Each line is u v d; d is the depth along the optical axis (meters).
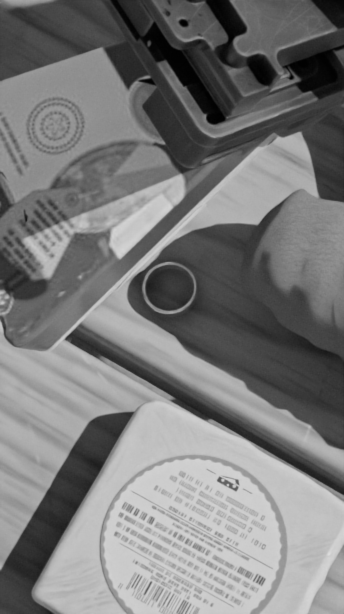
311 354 0.555
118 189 0.470
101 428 0.550
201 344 0.558
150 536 0.519
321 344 0.534
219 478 0.523
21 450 0.549
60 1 0.601
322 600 0.529
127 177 0.470
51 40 0.596
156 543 0.518
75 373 0.557
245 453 0.526
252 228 0.570
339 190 0.573
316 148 0.578
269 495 0.521
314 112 0.389
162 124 0.376
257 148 0.486
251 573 0.514
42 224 0.473
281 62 0.369
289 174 0.575
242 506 0.520
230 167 0.480
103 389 0.555
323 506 0.520
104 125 0.474
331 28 0.370
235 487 0.522
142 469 0.526
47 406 0.554
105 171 0.472
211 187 0.482
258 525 0.518
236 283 0.564
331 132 0.580
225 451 0.526
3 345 0.561
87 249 0.469
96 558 0.518
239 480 0.523
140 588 0.514
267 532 0.517
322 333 0.523
